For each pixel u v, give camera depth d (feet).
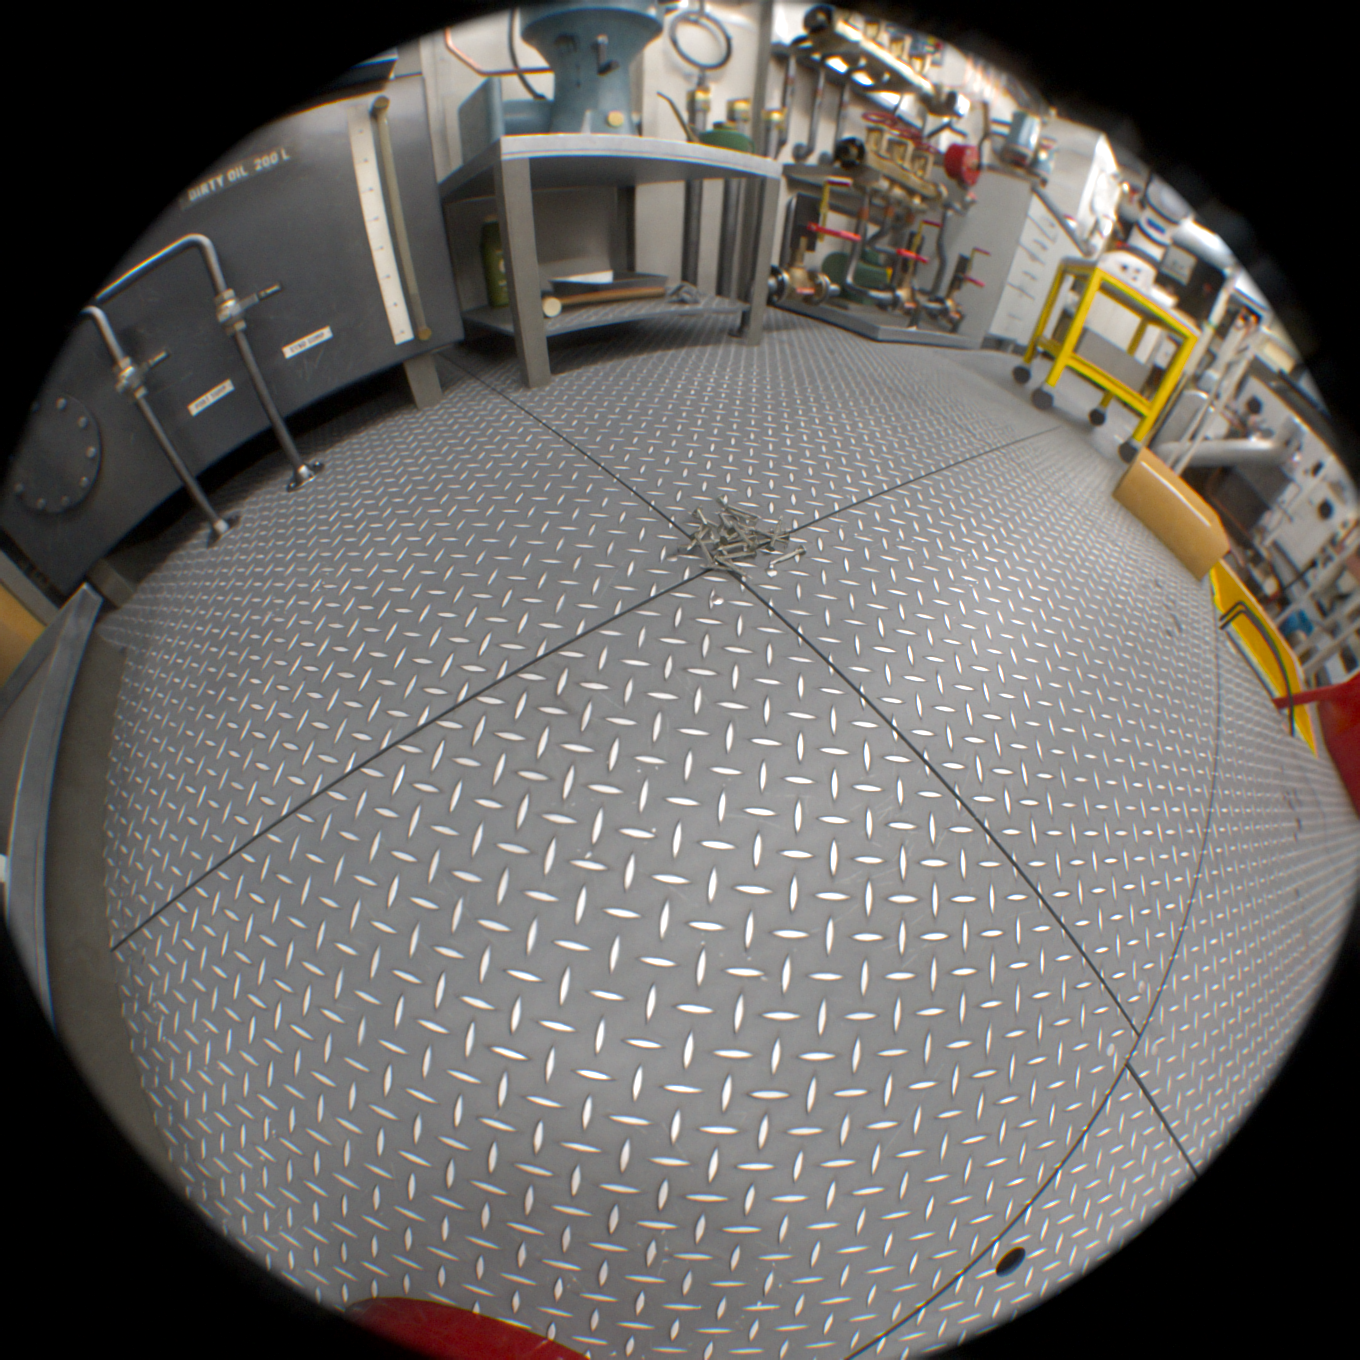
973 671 1.070
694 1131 0.535
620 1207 0.438
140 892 0.579
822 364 2.414
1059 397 3.569
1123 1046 0.504
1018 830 0.834
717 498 1.370
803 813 0.861
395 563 1.219
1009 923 0.721
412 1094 0.520
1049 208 2.089
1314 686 1.689
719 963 0.707
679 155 1.153
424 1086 0.534
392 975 0.643
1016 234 2.478
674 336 2.604
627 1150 0.509
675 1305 0.295
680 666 1.037
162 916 0.570
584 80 0.786
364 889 0.725
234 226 0.493
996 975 0.664
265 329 0.978
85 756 0.634
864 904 0.763
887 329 2.984
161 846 0.668
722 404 1.860
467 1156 0.466
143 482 0.949
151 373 0.669
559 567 1.203
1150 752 0.943
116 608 1.179
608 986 0.678
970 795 0.882
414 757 0.888
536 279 1.476
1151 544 1.719
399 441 1.708
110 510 0.857
